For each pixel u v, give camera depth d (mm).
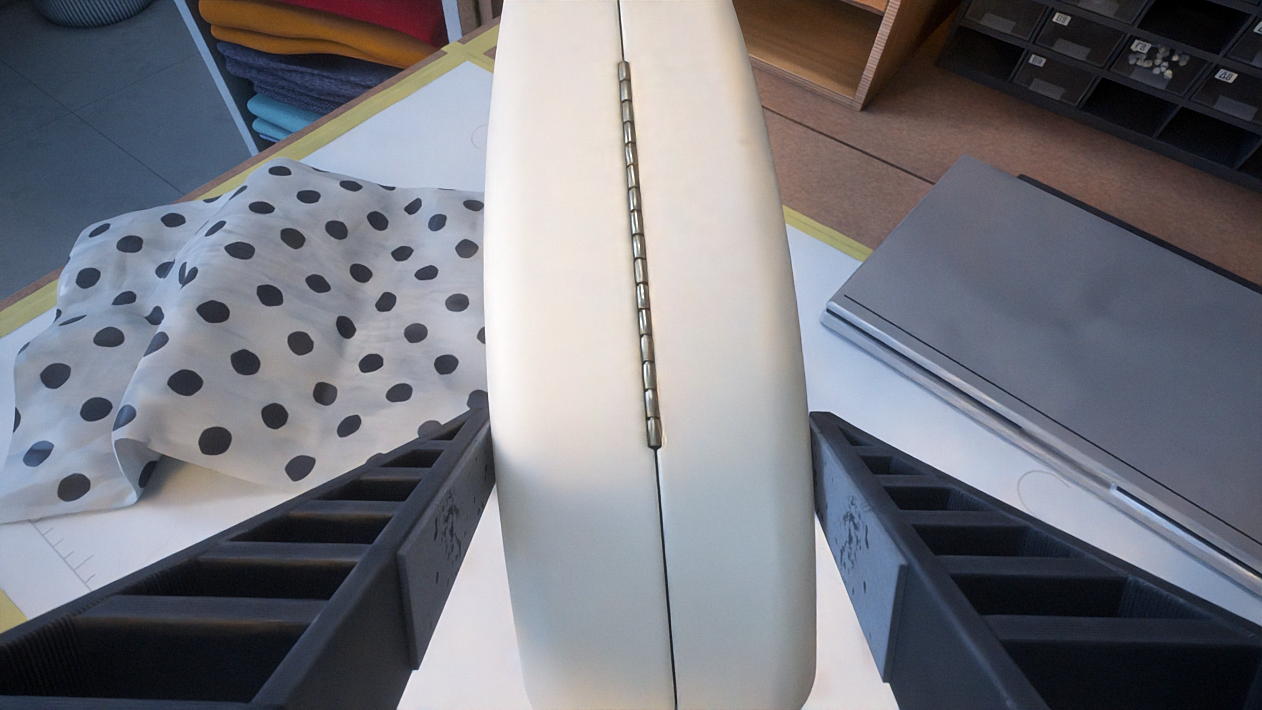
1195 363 418
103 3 1940
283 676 58
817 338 446
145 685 70
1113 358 417
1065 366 412
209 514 360
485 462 118
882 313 429
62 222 1522
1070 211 497
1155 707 65
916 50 659
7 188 1577
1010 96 621
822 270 482
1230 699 65
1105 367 413
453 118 565
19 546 346
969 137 583
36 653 65
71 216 1534
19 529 351
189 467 375
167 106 1778
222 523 357
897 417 413
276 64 827
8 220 1518
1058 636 64
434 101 578
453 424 119
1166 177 562
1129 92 614
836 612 344
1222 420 394
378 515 87
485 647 327
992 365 409
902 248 465
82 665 68
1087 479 382
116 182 1604
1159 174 564
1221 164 558
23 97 1775
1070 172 561
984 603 75
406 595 81
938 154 567
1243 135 583
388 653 77
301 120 899
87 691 69
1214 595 357
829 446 111
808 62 624
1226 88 557
